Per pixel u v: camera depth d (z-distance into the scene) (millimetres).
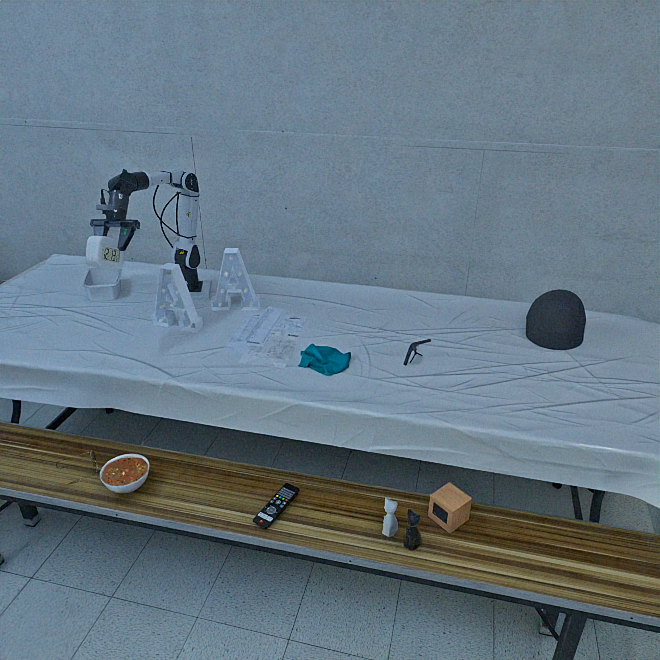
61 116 2569
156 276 2334
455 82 2120
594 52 1973
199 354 1808
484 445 1494
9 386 1834
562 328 1801
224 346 1852
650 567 1481
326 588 1926
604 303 2377
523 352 1821
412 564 1486
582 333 1849
